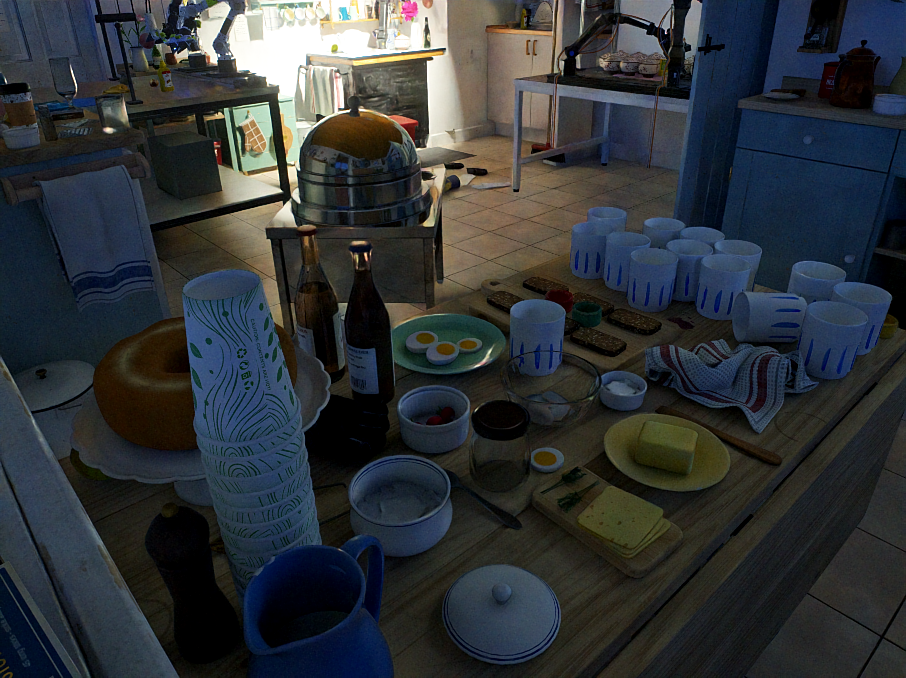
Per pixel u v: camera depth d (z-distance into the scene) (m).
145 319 2.176
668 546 0.651
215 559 0.664
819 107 2.191
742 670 0.912
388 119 2.440
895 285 2.482
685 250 1.192
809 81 2.465
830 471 0.834
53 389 1.807
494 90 5.694
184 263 3.368
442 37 5.327
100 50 4.240
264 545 0.515
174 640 0.581
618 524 0.667
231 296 0.442
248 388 0.453
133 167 1.932
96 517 0.720
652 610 0.617
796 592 0.987
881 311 0.949
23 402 0.506
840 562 1.562
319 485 0.760
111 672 0.300
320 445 0.788
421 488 0.715
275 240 2.398
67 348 2.038
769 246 2.475
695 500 0.724
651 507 0.685
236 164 4.773
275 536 0.511
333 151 2.319
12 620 0.303
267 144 4.868
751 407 0.867
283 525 0.514
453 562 0.655
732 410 0.872
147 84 3.655
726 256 1.118
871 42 2.285
